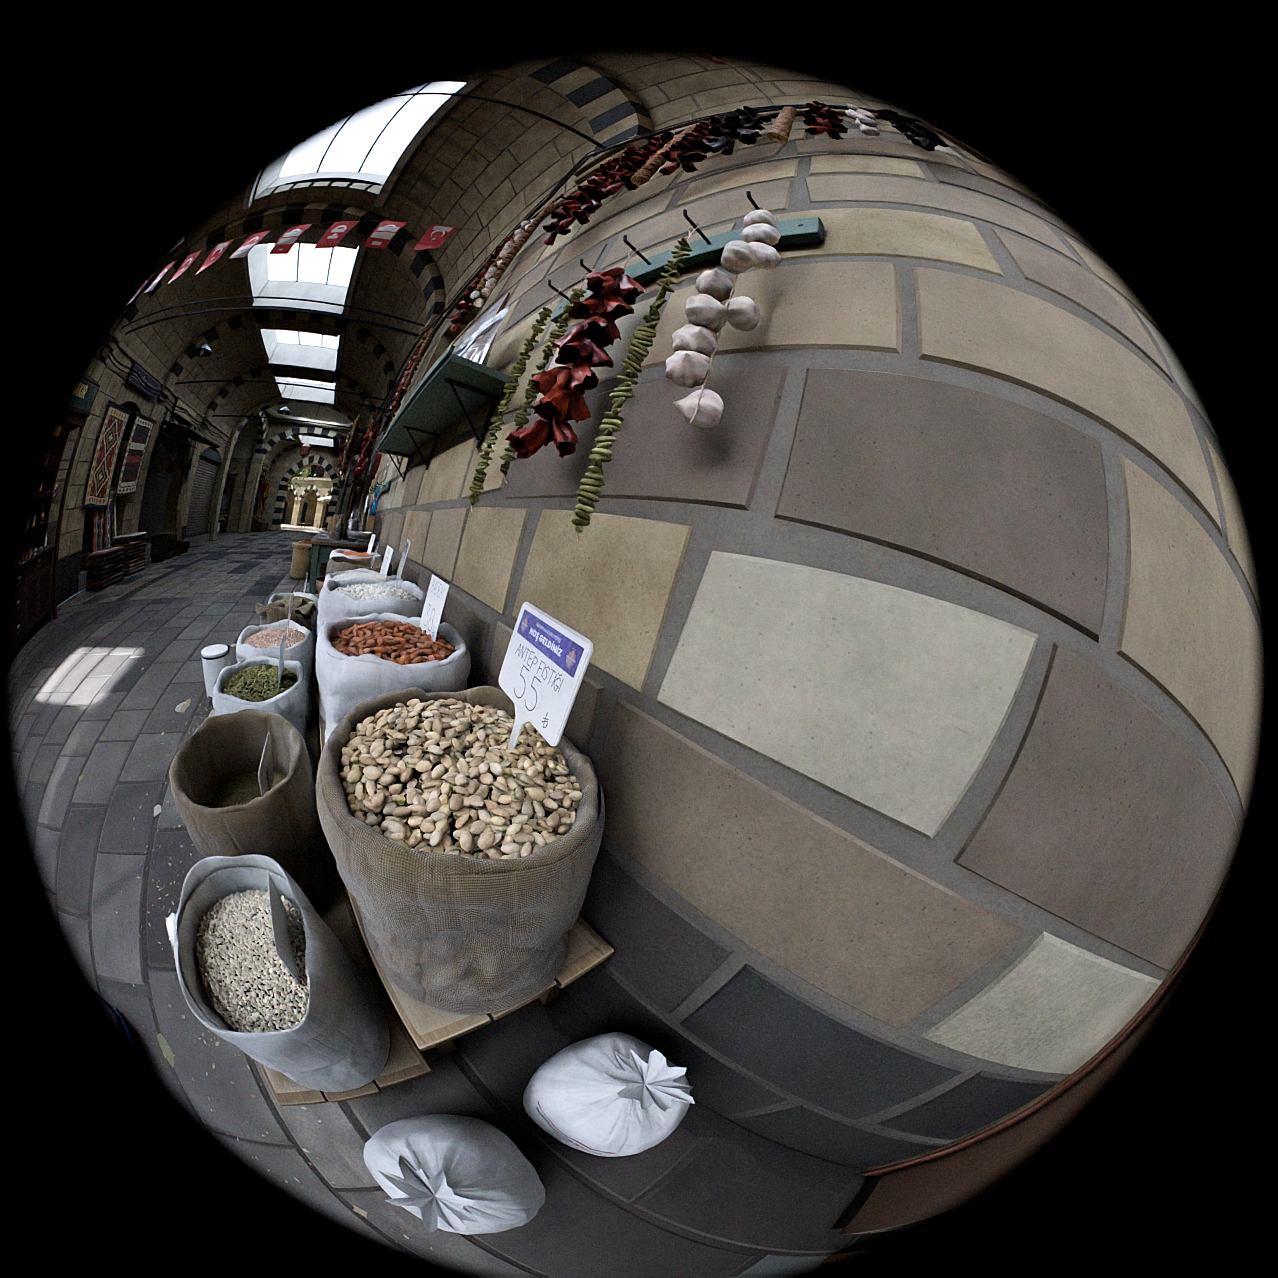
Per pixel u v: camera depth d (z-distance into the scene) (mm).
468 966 273
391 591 822
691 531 387
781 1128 224
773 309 266
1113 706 95
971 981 149
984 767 194
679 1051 401
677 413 383
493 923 237
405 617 726
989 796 188
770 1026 300
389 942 248
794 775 319
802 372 271
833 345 236
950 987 164
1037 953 100
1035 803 151
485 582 720
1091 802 103
